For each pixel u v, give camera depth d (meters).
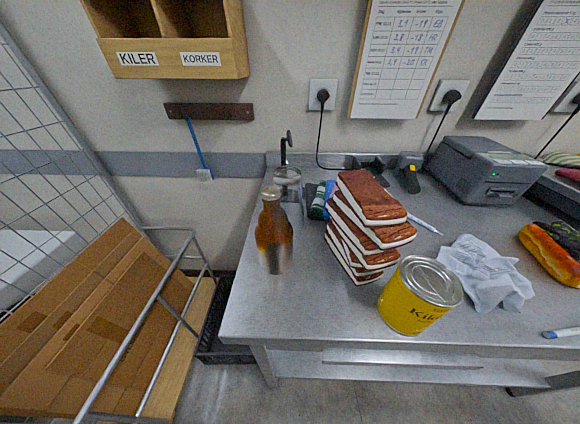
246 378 0.902
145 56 0.416
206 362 0.918
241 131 0.668
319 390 0.869
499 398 0.850
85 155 0.741
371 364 0.346
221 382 0.890
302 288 0.341
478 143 0.562
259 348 0.455
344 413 0.813
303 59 0.534
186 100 0.610
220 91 0.591
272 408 0.824
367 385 0.883
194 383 0.887
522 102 0.554
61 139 0.707
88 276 0.682
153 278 0.914
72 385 0.596
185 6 0.468
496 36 0.492
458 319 0.300
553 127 0.630
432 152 0.697
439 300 0.221
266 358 0.516
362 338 0.279
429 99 0.588
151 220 0.972
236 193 0.845
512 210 0.522
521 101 0.552
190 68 0.428
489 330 0.288
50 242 0.860
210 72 0.431
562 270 0.345
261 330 0.287
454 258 0.362
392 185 0.626
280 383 0.888
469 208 0.529
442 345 0.276
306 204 0.525
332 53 0.524
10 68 0.568
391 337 0.280
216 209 0.910
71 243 0.898
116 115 0.646
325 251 0.407
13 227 1.039
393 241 0.246
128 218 0.967
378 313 0.306
